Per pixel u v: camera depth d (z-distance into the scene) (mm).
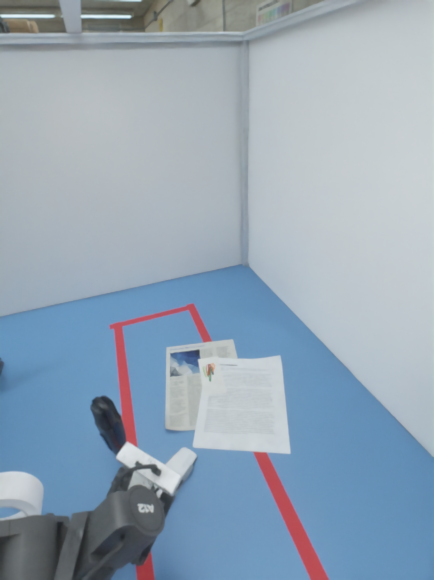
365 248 694
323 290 884
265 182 1055
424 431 659
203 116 1028
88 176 1003
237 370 875
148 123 984
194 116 1019
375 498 594
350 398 783
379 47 550
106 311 1141
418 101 508
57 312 1150
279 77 844
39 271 1107
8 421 771
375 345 738
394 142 566
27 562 280
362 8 564
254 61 943
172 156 1060
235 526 567
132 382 857
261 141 1016
